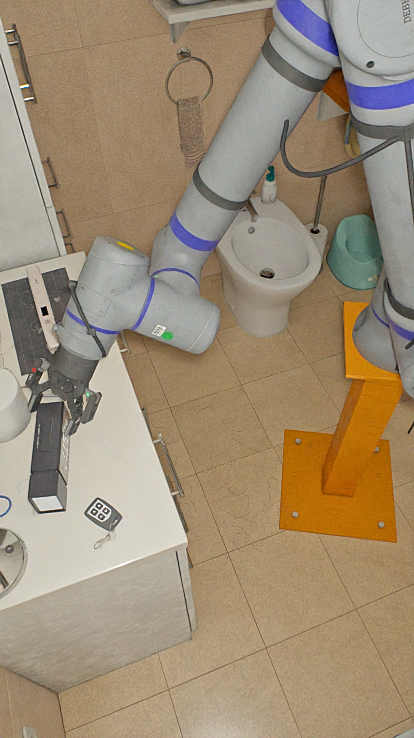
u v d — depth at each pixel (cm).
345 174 231.3
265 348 221.5
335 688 146.6
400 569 166.0
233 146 79.4
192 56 170.4
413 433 195.7
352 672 148.9
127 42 160.4
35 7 145.1
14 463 99.4
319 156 218.9
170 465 110.3
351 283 240.5
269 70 71.1
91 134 178.0
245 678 148.5
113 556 88.6
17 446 101.6
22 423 102.0
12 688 111.2
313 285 243.8
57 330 90.0
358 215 242.7
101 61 161.8
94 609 101.4
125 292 86.5
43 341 117.3
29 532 91.3
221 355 219.6
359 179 236.4
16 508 94.0
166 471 188.0
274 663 150.7
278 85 71.5
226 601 161.2
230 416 201.5
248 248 216.2
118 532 91.1
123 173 193.2
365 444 152.0
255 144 78.2
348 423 145.1
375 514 175.7
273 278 210.1
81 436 102.7
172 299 89.9
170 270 94.4
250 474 186.8
